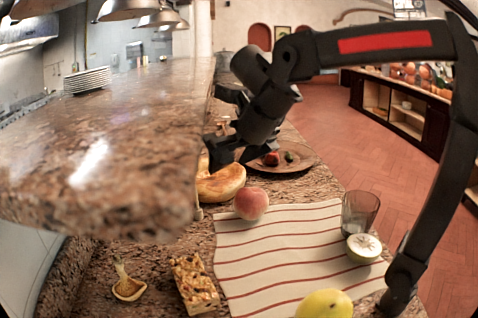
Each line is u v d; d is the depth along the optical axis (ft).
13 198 0.533
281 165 2.785
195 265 1.389
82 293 1.152
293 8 25.723
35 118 1.580
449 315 2.412
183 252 1.632
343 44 0.872
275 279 1.398
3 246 0.608
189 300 1.129
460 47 0.478
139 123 1.173
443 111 8.468
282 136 3.687
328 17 26.256
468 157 0.597
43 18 8.527
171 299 1.249
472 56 0.446
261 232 1.826
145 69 4.917
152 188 0.627
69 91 2.318
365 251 1.348
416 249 0.832
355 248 1.380
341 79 28.924
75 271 1.198
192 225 1.911
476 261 3.377
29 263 0.806
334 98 21.349
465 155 0.607
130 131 1.064
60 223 0.572
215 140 1.281
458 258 3.919
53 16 9.538
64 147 0.913
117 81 3.220
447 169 0.682
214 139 1.282
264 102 1.235
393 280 0.893
